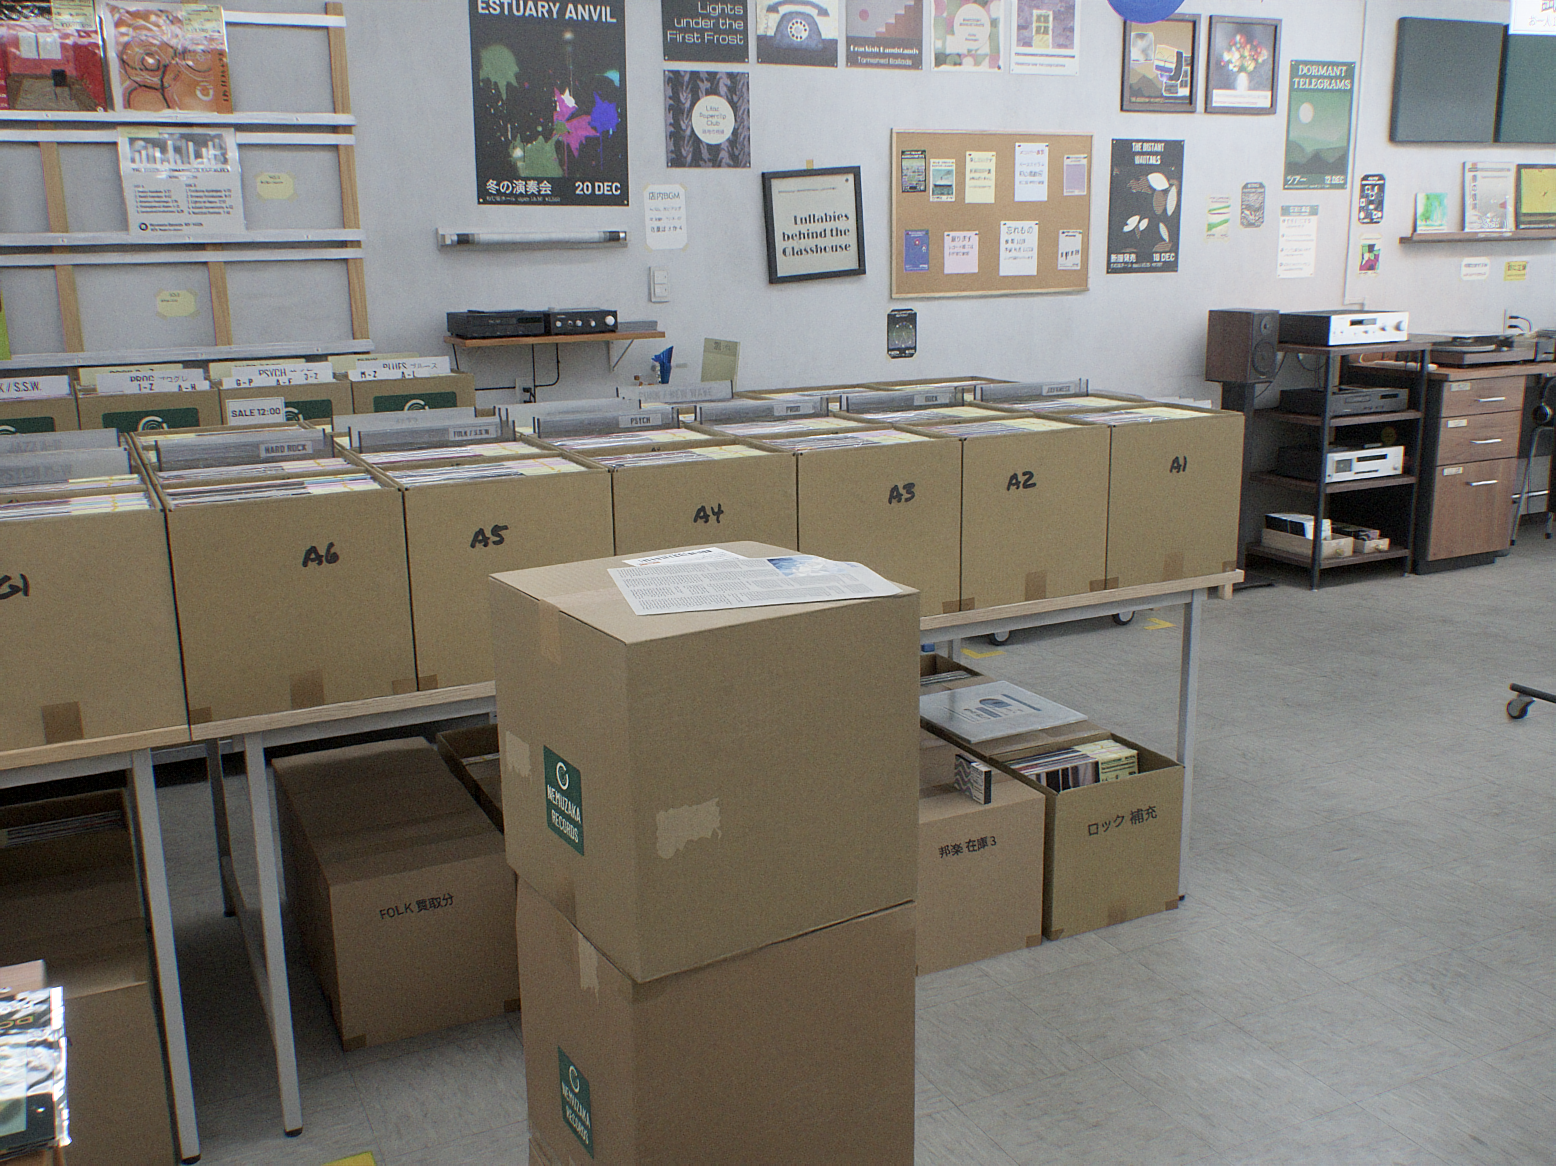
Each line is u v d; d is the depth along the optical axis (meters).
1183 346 6.036
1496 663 4.962
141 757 2.221
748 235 5.094
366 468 2.494
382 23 4.433
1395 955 2.995
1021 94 5.457
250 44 4.287
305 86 4.375
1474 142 6.491
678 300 5.030
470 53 4.563
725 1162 1.551
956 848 2.913
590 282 4.881
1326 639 5.285
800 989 1.555
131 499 2.270
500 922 2.785
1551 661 4.974
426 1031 2.763
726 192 5.026
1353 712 4.490
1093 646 5.249
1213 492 3.014
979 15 5.309
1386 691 4.686
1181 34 5.707
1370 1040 2.685
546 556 2.408
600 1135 1.582
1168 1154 2.365
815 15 5.033
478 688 2.396
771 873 1.502
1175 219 5.884
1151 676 4.886
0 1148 0.790
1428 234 6.412
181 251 4.318
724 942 1.486
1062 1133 2.425
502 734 1.675
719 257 5.063
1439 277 6.598
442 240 4.587
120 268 4.257
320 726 2.335
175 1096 2.350
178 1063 2.341
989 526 2.784
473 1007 2.797
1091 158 5.633
